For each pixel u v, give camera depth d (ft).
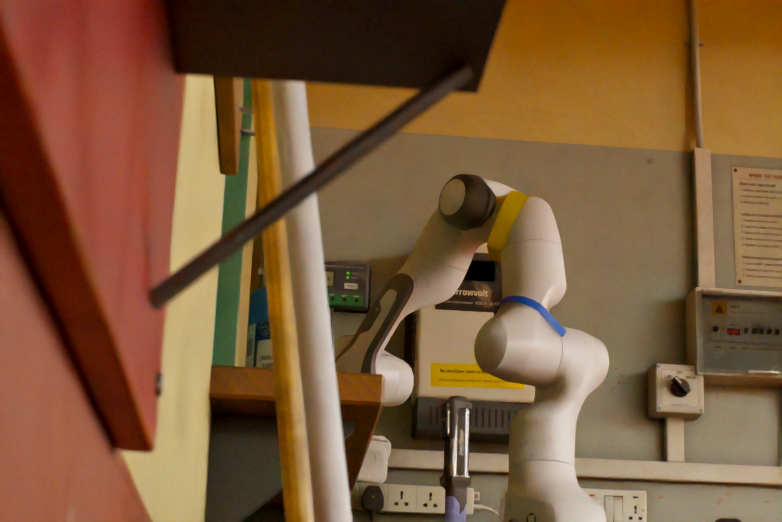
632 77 11.912
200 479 5.377
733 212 11.566
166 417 3.589
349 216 11.327
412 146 11.533
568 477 8.192
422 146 11.539
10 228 1.433
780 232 11.543
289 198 2.279
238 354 9.168
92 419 2.161
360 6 2.201
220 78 4.716
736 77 11.982
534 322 8.375
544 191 11.502
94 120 1.503
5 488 1.486
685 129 11.811
